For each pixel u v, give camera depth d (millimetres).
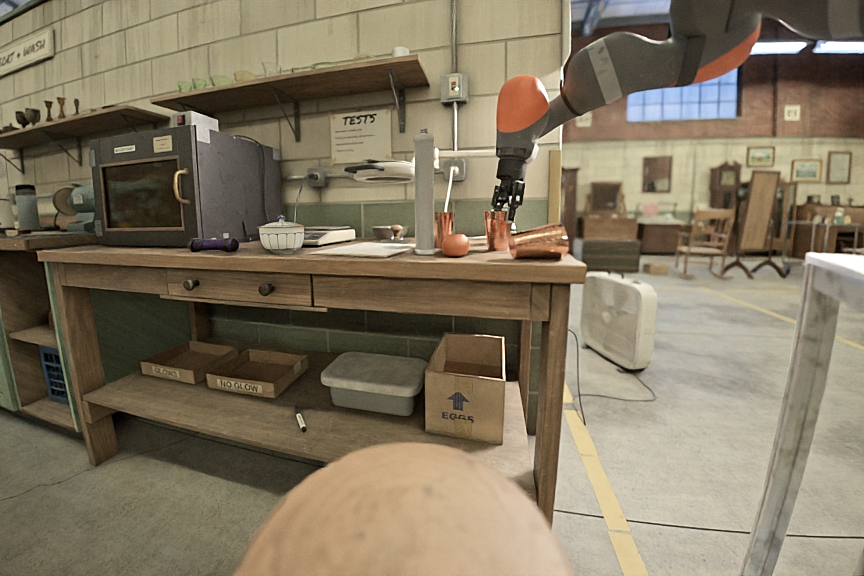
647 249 6500
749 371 1704
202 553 797
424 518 325
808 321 470
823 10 374
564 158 7087
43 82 1759
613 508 928
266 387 1063
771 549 511
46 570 699
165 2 1467
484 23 1137
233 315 1579
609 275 1961
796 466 487
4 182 1968
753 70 6048
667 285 3876
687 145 6455
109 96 1625
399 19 1209
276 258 723
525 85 711
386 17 1220
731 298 3210
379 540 301
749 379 1620
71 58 1674
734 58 529
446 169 1193
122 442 1211
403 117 1244
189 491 998
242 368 1268
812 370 474
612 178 6896
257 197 1214
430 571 271
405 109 1248
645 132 6709
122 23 1550
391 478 379
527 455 795
